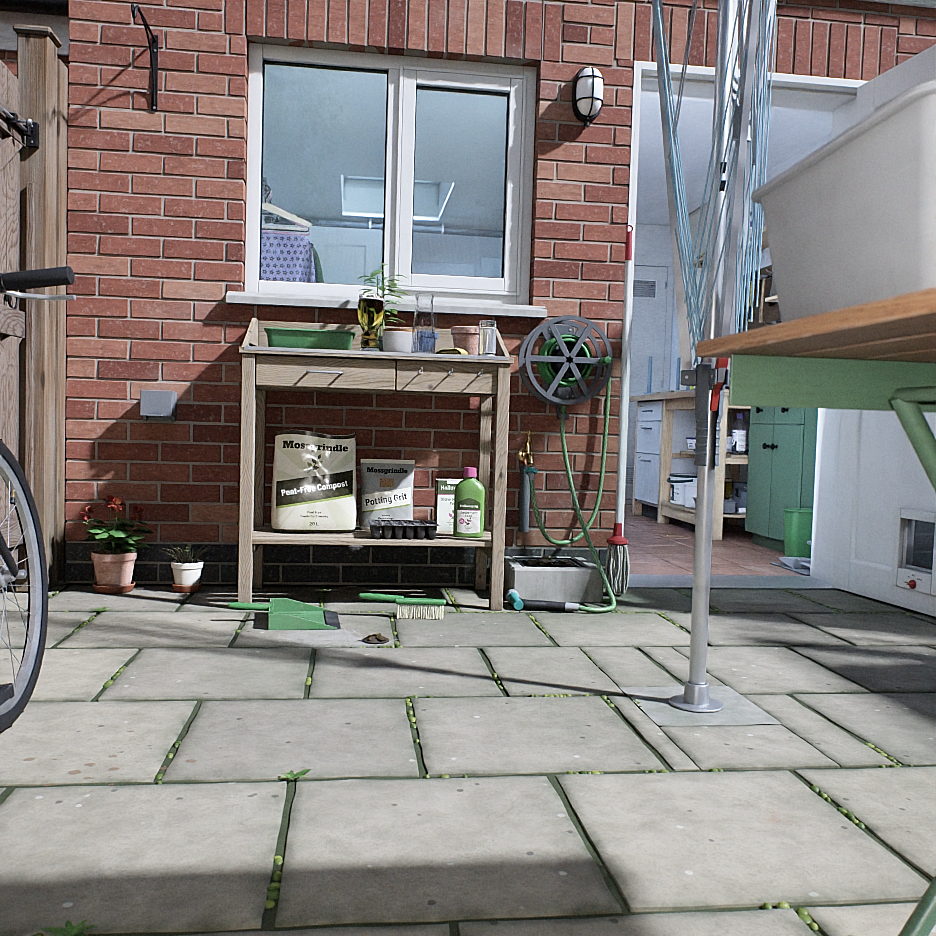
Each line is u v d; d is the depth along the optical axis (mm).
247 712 1901
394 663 2325
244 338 3310
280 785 1528
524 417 3465
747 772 1650
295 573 3381
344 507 3123
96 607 2886
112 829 1344
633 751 1736
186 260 3272
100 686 2054
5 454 1855
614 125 3454
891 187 612
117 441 3274
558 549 3513
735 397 870
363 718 1885
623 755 1714
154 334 3267
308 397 3353
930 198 575
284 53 3331
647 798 1516
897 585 3276
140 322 3259
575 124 3434
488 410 3367
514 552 3490
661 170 5874
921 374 894
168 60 3222
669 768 1666
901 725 1947
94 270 3229
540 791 1535
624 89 3447
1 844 1287
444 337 3375
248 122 3328
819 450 3891
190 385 3297
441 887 1205
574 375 3293
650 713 1975
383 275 3201
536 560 3412
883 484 3387
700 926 1129
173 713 1881
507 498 3473
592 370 3491
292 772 1572
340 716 1894
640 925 1126
